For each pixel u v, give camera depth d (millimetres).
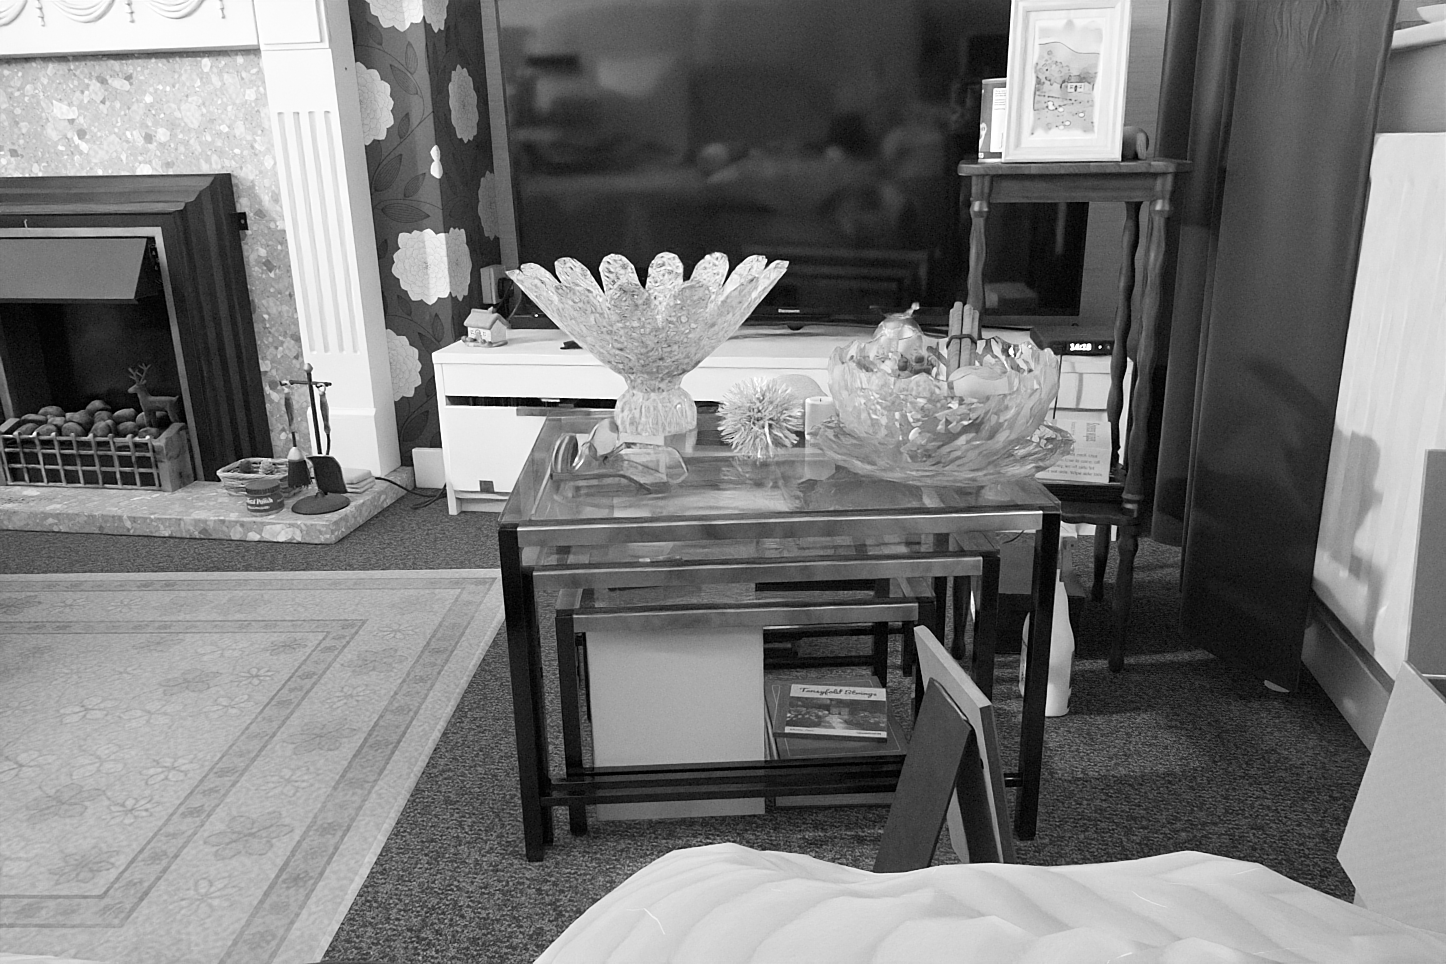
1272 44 1284
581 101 2201
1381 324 1175
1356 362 1240
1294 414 1339
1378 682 1370
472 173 2493
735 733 1251
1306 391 1322
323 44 2172
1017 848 1214
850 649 1695
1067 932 188
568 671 1188
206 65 2311
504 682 1613
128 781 1367
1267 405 1364
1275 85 1288
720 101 2156
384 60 2264
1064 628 1456
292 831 1260
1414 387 1093
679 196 2235
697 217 2244
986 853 1077
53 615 1863
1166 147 1941
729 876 256
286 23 2164
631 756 1254
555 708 1536
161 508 2275
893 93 2097
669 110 2178
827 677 1608
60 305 2515
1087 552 2067
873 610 1181
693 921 234
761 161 2183
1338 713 1481
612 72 2171
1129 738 1430
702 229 2251
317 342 2380
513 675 1135
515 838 1250
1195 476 1495
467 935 1098
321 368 2397
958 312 1282
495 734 1471
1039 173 1400
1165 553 2054
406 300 2418
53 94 2389
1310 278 1298
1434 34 1238
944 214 2160
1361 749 1394
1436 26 1234
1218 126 1679
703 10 2102
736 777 1220
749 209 2220
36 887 1173
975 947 190
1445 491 509
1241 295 1373
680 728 1245
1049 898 266
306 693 1578
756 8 2085
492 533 2233
